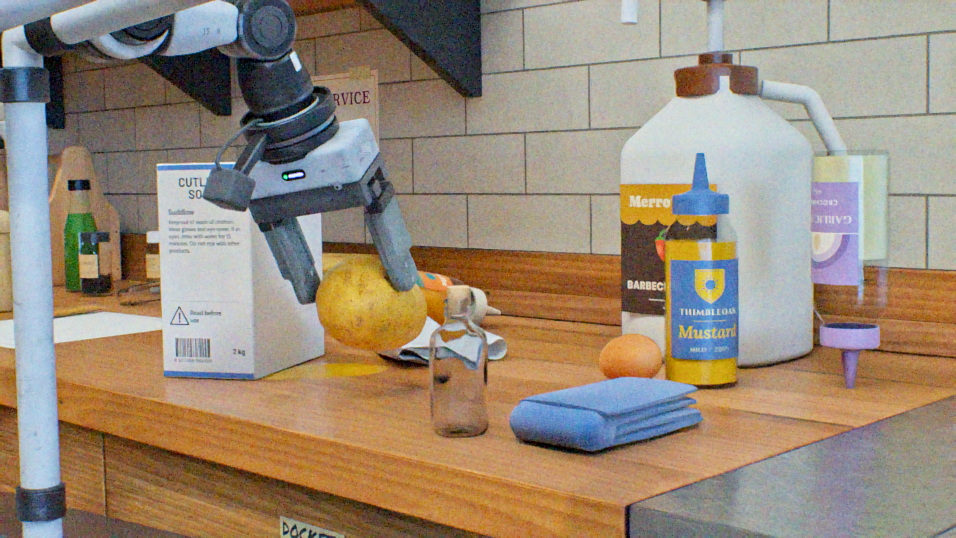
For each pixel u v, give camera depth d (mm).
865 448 774
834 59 1198
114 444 1089
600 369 1096
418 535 813
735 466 736
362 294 921
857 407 905
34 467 585
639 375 991
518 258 1493
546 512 696
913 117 1145
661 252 1113
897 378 1024
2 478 1255
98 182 2217
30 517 584
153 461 1044
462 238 1574
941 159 1129
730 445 789
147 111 2086
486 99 1529
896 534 593
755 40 1258
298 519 904
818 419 865
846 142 1194
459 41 1500
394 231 909
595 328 1378
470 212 1561
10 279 1663
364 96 1689
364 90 1689
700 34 1304
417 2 1449
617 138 1390
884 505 644
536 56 1467
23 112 573
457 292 828
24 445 585
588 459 758
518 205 1502
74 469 1144
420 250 1614
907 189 1154
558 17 1439
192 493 1004
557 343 1264
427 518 767
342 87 1721
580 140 1427
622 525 659
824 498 660
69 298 1829
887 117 1163
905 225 1158
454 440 818
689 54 1315
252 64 851
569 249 1449
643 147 1124
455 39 1495
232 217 1062
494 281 1523
